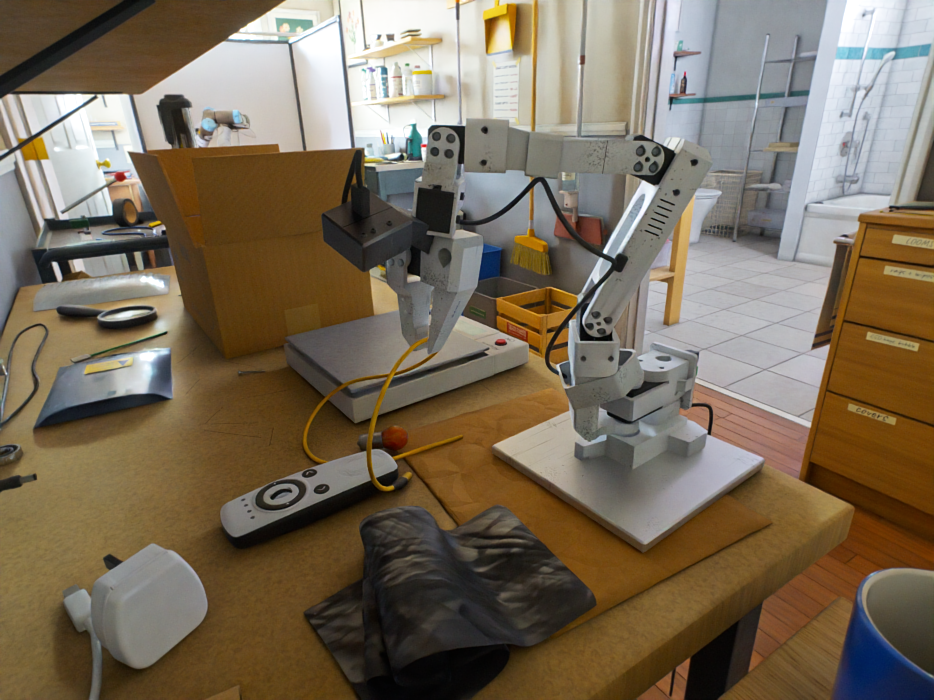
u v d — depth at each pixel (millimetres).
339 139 3307
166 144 3490
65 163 2611
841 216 3872
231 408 607
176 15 377
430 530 365
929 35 3863
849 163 4183
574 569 369
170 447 537
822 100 3792
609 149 364
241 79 3586
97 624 312
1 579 387
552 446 490
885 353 1448
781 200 4911
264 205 694
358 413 555
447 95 3352
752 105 4933
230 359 738
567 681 299
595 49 2357
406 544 347
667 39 2144
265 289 741
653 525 391
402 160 3568
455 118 3337
